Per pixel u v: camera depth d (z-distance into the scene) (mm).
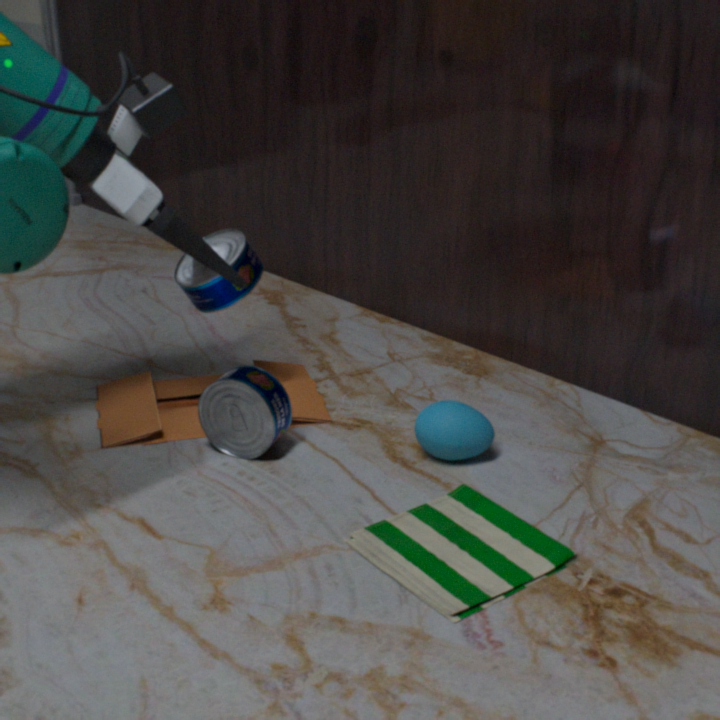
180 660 817
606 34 1104
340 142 1430
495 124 1238
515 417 1186
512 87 1206
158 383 1259
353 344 1371
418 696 781
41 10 1837
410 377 1280
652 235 1131
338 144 1433
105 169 1026
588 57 1127
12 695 782
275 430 1076
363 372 1293
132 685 792
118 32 1726
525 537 957
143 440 1133
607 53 1109
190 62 1614
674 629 851
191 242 1056
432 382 1268
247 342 1376
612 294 1187
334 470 1079
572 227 1201
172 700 777
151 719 760
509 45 1194
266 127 1529
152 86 1037
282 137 1511
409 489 1046
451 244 1338
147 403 1187
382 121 1364
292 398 1204
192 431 1150
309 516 1001
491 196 1271
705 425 1148
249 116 1550
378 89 1354
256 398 1068
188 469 1081
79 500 1027
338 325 1429
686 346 1138
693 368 1140
